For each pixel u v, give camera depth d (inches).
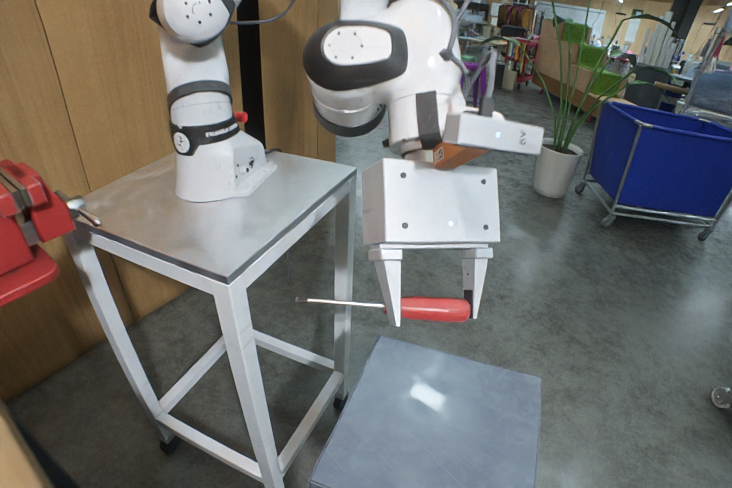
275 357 59.75
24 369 49.29
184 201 28.27
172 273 23.63
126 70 47.65
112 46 44.83
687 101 104.46
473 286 17.47
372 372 26.44
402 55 15.60
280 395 54.11
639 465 45.03
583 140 165.08
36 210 17.77
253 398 27.67
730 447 46.78
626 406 52.85
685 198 90.51
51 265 18.25
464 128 12.09
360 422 23.22
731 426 49.44
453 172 16.35
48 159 43.70
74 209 20.28
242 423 49.99
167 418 41.05
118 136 50.41
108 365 55.73
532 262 83.47
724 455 45.83
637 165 87.52
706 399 53.37
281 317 66.97
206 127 25.82
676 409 52.01
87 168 48.37
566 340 64.42
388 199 15.29
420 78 15.94
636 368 58.94
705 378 56.82
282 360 59.35
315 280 75.56
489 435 22.56
